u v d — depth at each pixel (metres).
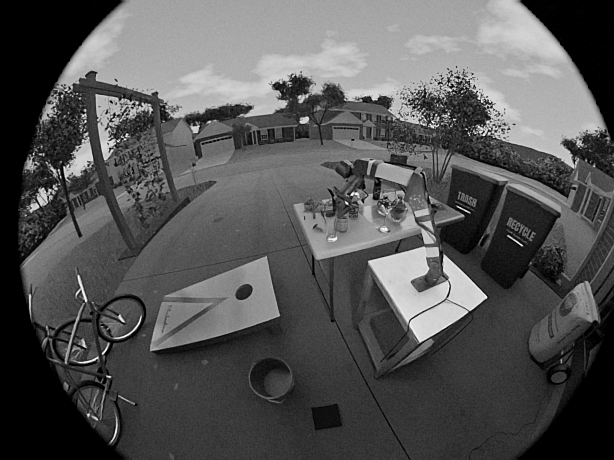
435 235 0.520
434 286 0.604
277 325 1.012
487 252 1.350
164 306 1.066
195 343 0.805
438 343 0.742
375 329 0.908
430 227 0.536
